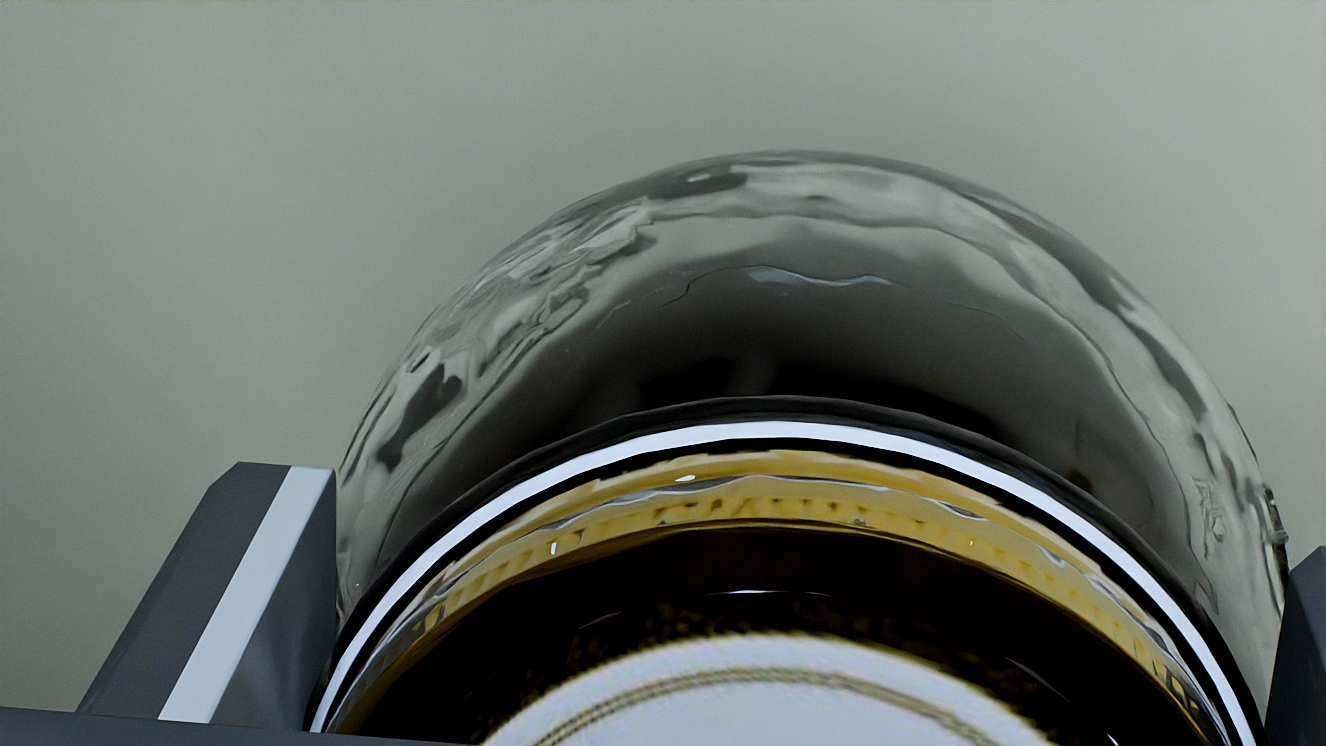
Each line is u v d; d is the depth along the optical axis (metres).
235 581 0.188
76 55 0.262
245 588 0.187
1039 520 0.190
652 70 0.259
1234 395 0.264
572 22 0.258
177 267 0.268
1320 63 0.254
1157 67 0.255
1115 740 0.180
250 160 0.264
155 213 0.266
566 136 0.261
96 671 0.281
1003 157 0.259
